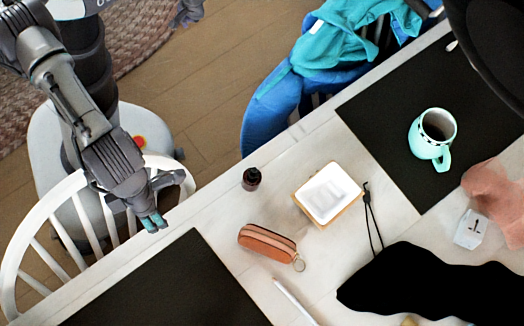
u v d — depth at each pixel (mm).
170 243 1631
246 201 1685
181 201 1809
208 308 1591
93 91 1737
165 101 2573
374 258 1656
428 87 1838
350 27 1746
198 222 1656
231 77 2633
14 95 2509
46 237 2363
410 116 1804
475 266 1684
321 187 1692
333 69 1829
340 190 1695
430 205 1731
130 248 1618
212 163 2516
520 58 680
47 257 1599
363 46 1830
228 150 2538
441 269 1665
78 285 1577
